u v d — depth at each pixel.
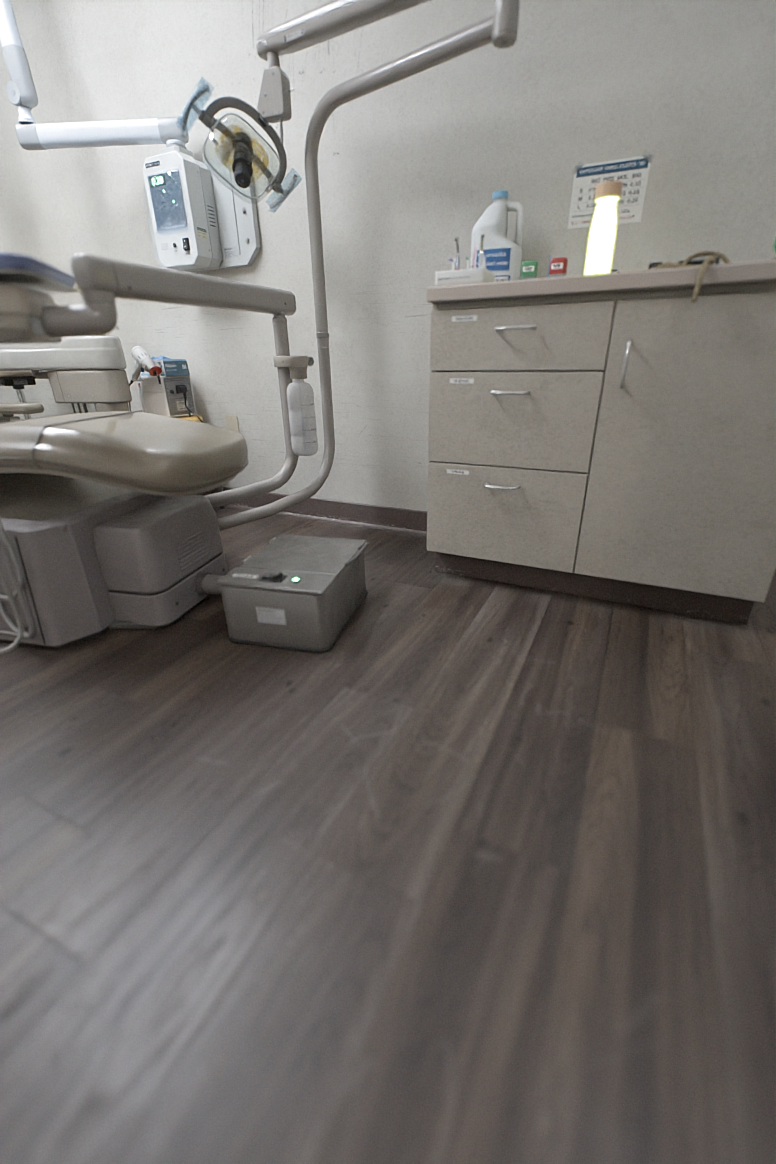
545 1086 0.523
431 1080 0.529
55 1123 0.505
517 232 1.475
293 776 0.911
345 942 0.653
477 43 1.175
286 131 1.738
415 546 1.981
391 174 1.647
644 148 1.358
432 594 1.585
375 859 0.759
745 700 1.085
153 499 1.523
